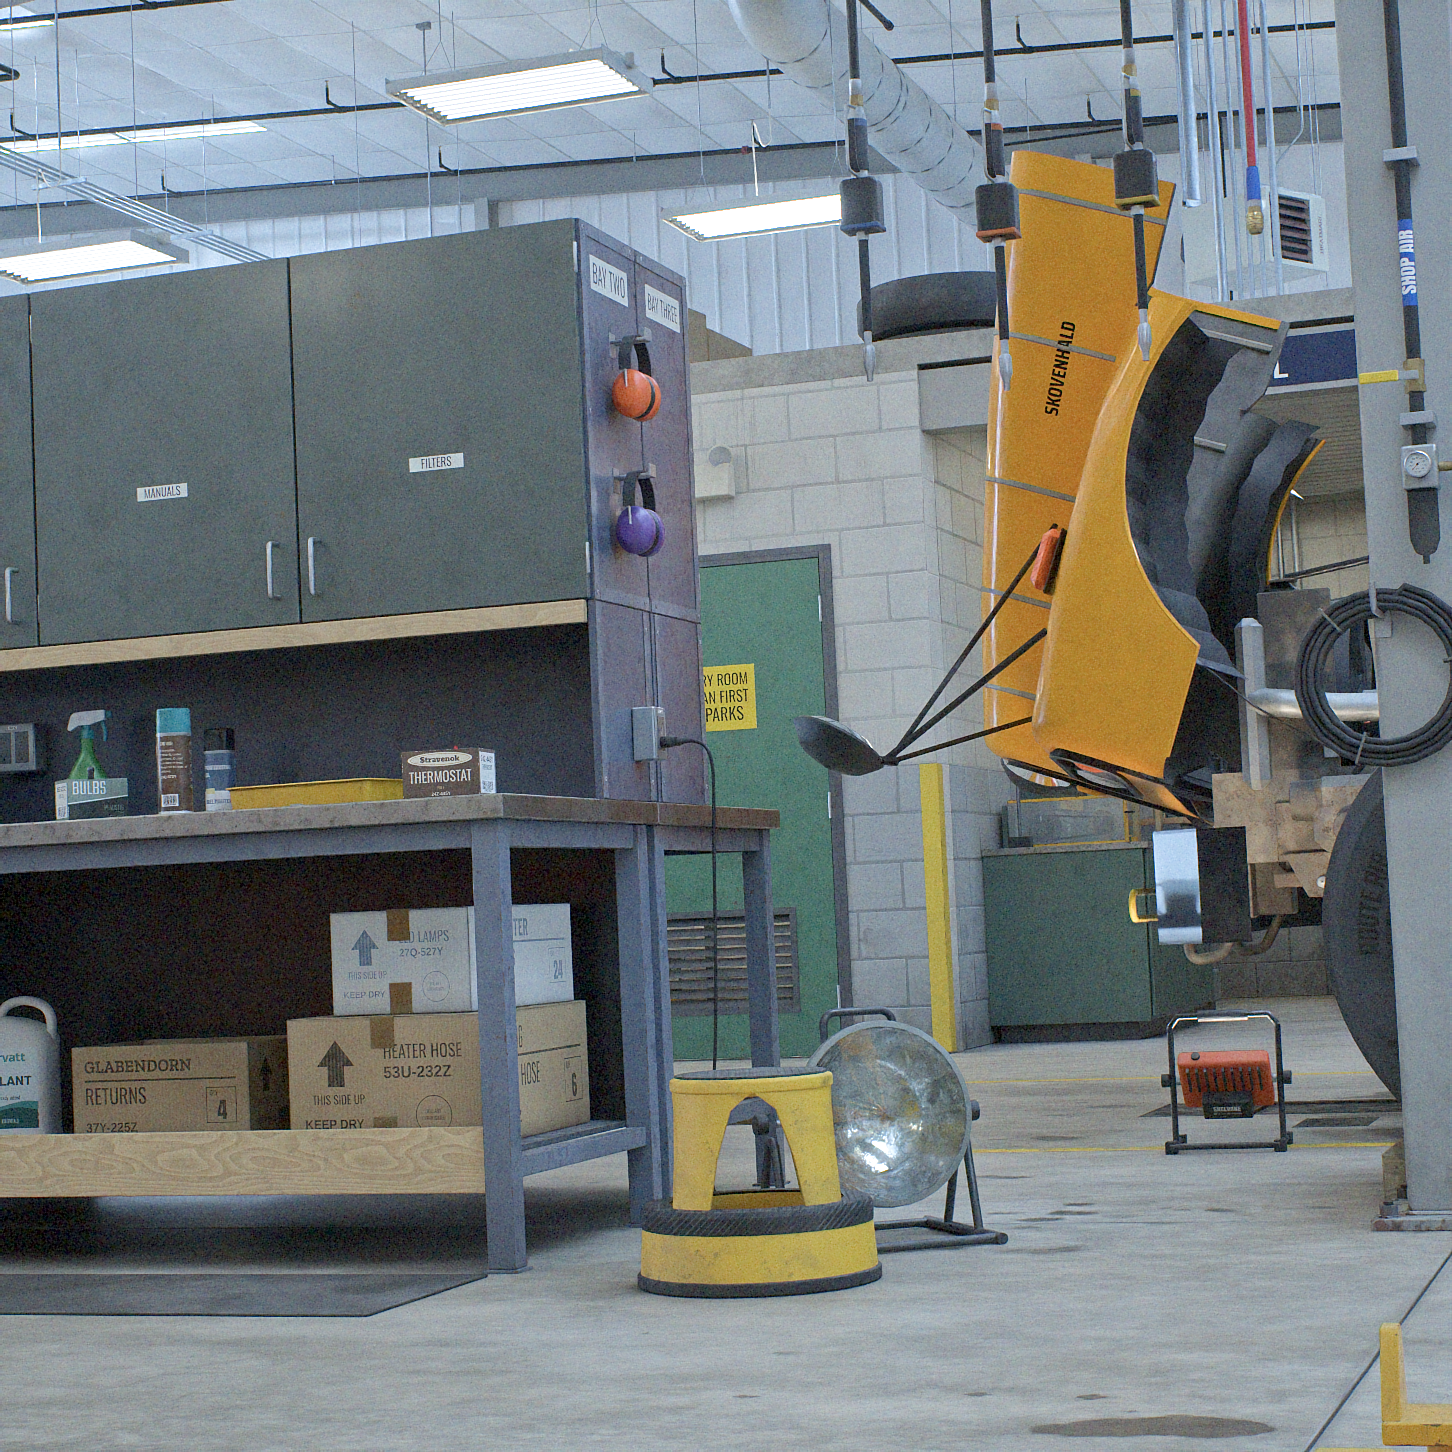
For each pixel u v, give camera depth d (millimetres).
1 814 6310
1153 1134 7321
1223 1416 3342
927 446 11988
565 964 5696
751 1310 4423
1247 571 8749
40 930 6247
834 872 11910
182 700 6166
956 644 12231
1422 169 5171
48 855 5412
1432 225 5160
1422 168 5171
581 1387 3765
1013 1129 7691
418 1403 3696
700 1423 3458
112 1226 6171
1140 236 5635
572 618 5530
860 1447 3256
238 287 5823
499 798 5062
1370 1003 5553
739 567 12122
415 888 5939
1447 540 5125
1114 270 7348
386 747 5991
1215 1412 3370
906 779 11836
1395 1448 3102
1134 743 7043
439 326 5661
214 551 5813
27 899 6263
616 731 5603
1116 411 7076
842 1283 4613
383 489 5687
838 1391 3642
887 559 11909
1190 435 7541
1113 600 7053
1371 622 16134
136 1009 6155
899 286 14444
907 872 11815
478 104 14907
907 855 11819
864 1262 4674
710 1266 4591
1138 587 7033
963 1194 6037
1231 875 6900
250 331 5808
